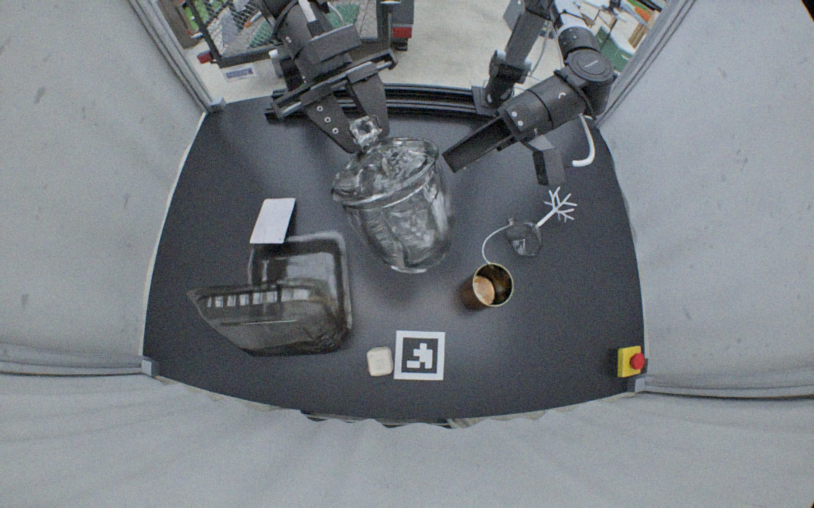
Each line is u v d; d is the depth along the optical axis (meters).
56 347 0.273
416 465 0.315
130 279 0.531
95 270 0.410
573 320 0.549
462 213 0.623
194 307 0.572
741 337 0.219
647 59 0.388
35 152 0.196
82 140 0.316
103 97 0.337
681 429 0.205
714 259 0.318
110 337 0.440
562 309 0.557
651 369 0.484
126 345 0.494
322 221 0.623
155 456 0.201
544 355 0.532
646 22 1.579
